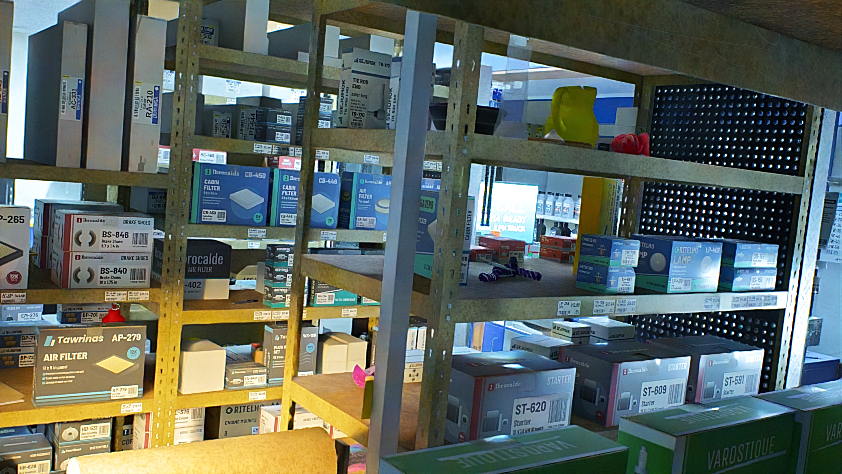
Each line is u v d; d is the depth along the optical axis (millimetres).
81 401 2569
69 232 2479
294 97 4418
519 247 2237
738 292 2021
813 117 2110
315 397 1850
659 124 2633
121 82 2506
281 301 2934
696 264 1922
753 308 2064
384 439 1455
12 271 2399
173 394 2723
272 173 2862
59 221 2531
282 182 2875
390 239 1436
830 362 3929
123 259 2585
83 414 2559
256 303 2972
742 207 2387
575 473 321
